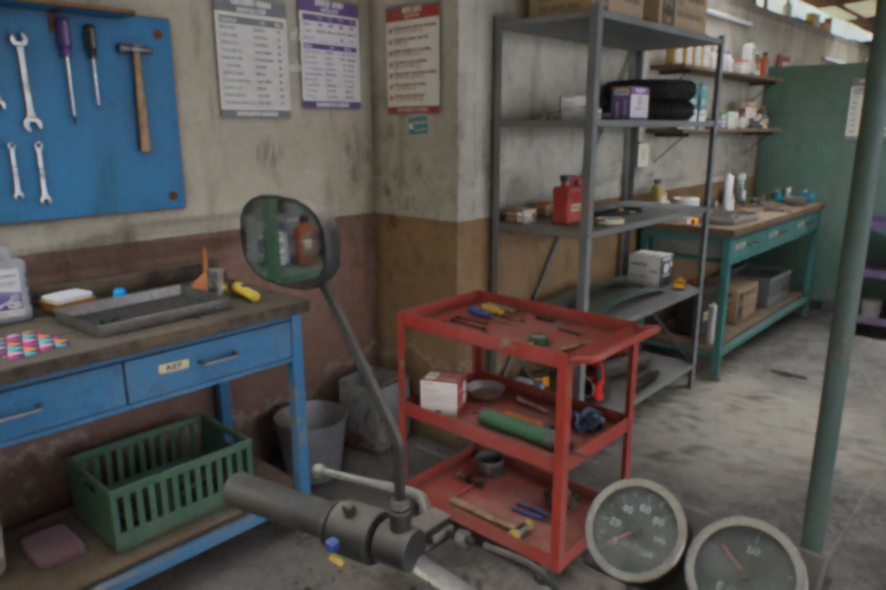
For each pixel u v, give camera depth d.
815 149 4.965
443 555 2.254
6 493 2.129
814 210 4.647
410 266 2.991
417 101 2.776
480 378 2.636
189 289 2.198
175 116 2.317
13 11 1.925
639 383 3.256
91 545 2.007
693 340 3.647
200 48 2.363
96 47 2.072
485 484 2.492
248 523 2.169
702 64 3.980
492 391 2.498
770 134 4.858
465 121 2.696
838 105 4.819
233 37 2.437
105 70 2.129
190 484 2.308
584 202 2.581
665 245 3.895
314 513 0.599
